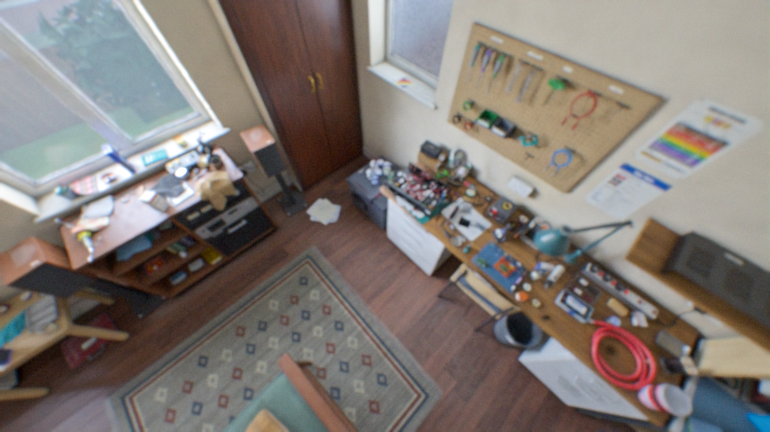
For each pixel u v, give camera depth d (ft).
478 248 5.465
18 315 5.403
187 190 5.688
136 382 6.159
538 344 6.215
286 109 6.667
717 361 4.124
